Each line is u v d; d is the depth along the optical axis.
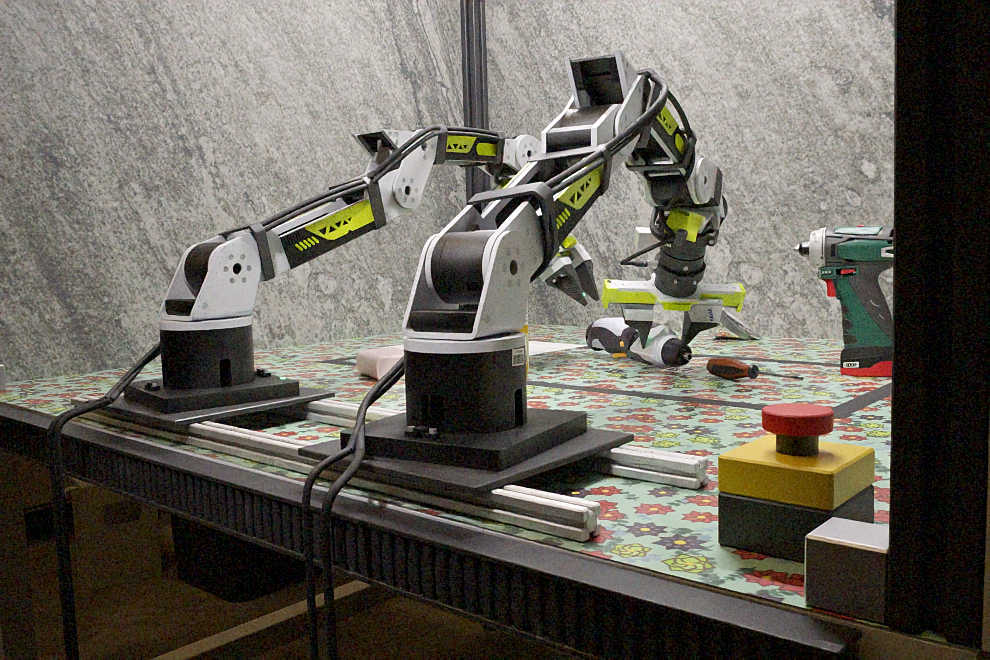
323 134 1.669
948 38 0.372
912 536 0.391
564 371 1.223
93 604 2.227
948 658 0.385
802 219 1.512
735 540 0.511
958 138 0.365
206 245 0.934
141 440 0.863
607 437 0.693
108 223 1.367
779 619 0.423
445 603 0.553
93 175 1.346
